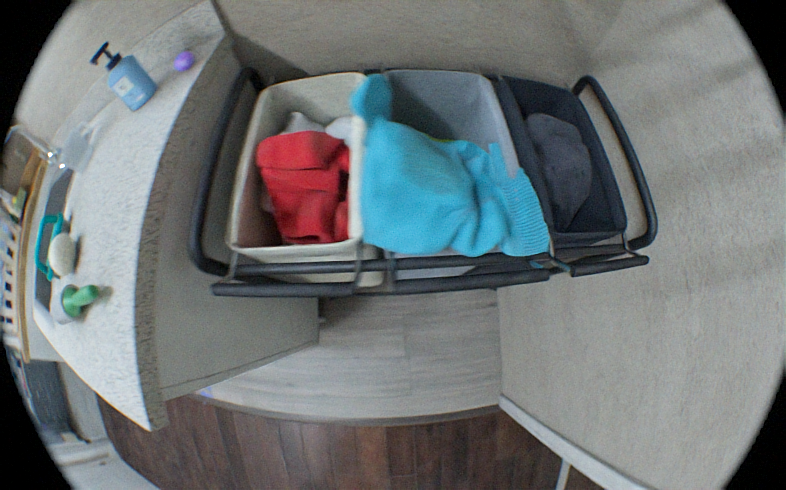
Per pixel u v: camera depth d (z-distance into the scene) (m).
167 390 0.194
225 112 0.293
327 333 1.024
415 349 1.016
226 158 0.383
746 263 0.087
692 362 0.170
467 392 0.969
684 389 0.168
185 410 0.870
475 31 0.356
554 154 0.399
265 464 0.836
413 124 0.533
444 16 0.328
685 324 0.205
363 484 0.838
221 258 0.374
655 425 0.203
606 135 0.384
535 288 0.752
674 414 0.168
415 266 0.317
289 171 0.330
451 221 0.272
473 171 0.340
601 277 0.447
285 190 0.347
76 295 0.122
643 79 0.235
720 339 0.121
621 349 0.359
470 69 0.455
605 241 0.433
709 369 0.127
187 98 0.237
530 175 0.337
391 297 1.068
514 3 0.277
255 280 0.397
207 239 0.336
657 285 0.284
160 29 0.190
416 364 1.000
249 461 0.831
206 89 0.275
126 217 0.188
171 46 0.241
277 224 0.482
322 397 0.953
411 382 0.980
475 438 0.910
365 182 0.253
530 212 0.311
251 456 0.842
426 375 0.988
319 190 0.344
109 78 0.141
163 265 0.233
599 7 0.218
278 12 0.281
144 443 0.733
